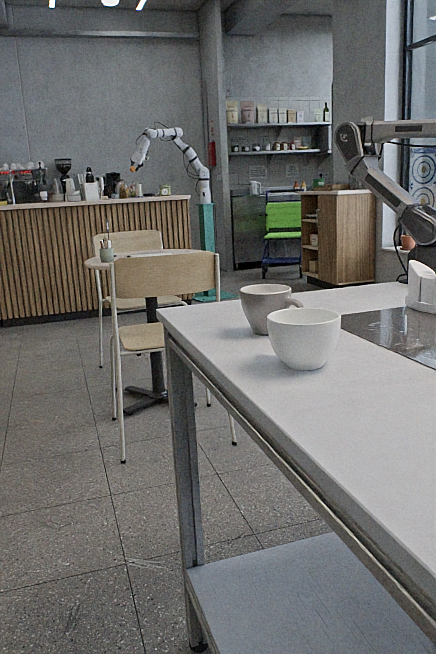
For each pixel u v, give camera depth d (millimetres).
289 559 1255
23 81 6472
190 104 7071
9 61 6374
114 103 6809
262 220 6953
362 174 1283
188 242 4909
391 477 460
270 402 630
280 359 740
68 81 6609
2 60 6351
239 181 7469
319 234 5394
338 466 482
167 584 1536
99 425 2605
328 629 1053
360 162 1270
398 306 1060
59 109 6647
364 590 1148
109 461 2254
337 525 489
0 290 4524
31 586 1555
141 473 2145
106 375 3305
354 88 5235
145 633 1370
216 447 2326
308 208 5772
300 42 7301
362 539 459
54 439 2481
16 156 6610
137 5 4910
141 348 2213
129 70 6776
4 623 1424
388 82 4774
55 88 6585
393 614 1081
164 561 1632
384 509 416
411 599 392
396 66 4763
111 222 4661
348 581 1176
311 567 1225
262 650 1013
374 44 4849
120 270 2083
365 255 5199
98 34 6411
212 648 1074
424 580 356
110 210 4658
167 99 6978
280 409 610
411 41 4705
